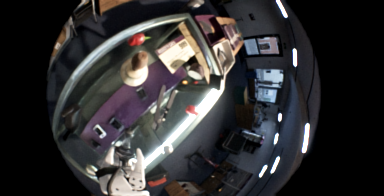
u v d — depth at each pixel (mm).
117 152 93
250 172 2115
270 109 3850
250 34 2527
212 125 2207
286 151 757
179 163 1674
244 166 2663
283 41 1310
